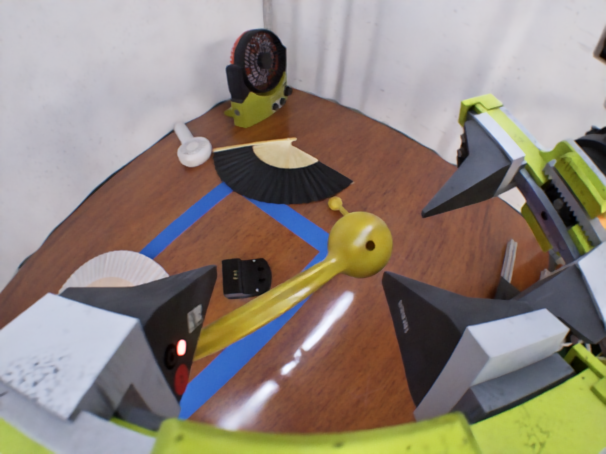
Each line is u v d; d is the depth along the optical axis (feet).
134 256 1.364
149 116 1.843
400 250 1.444
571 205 0.237
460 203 0.381
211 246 1.450
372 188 1.715
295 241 1.476
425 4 1.103
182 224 1.535
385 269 1.376
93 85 1.214
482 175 0.326
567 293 0.195
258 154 1.834
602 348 0.167
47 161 1.205
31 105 0.898
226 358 1.098
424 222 1.560
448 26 1.127
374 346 1.136
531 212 0.357
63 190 1.445
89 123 1.382
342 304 1.268
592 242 0.203
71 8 0.723
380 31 1.512
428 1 1.072
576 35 0.555
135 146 1.894
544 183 0.288
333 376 1.058
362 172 1.802
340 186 1.699
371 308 1.252
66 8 0.698
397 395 0.980
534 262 1.361
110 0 0.887
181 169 1.828
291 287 0.292
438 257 1.413
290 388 1.025
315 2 1.613
